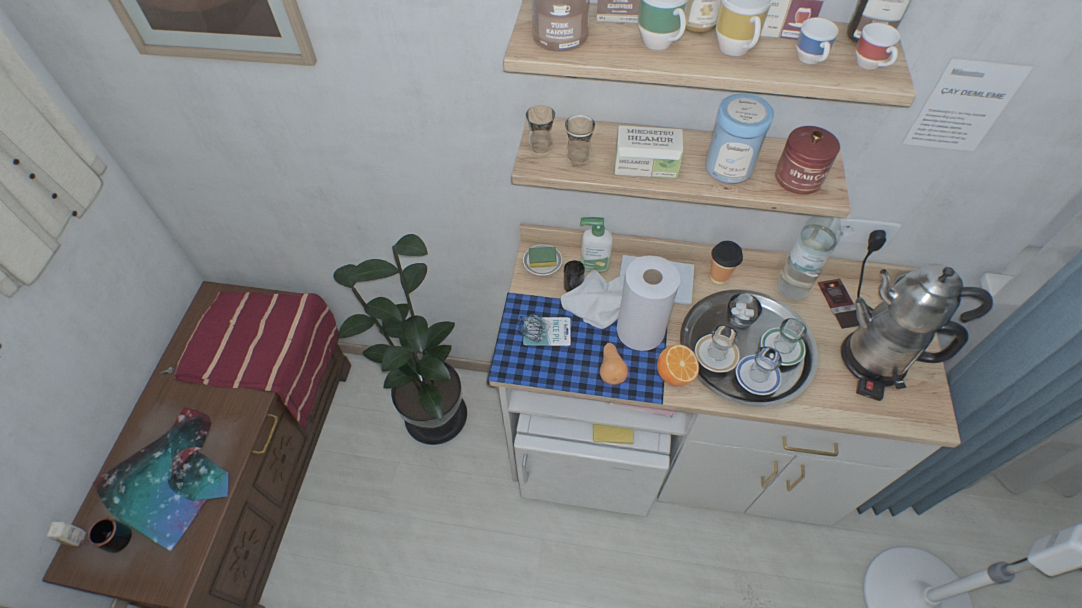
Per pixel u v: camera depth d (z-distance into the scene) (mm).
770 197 1278
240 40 1383
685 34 1126
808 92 1051
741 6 1074
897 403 1492
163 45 1425
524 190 1652
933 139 1313
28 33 1471
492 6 1234
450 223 1815
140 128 1689
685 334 1595
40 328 1640
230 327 2074
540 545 2160
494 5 1231
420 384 2263
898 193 1453
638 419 1731
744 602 2041
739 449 1685
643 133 1281
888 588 2025
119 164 1833
